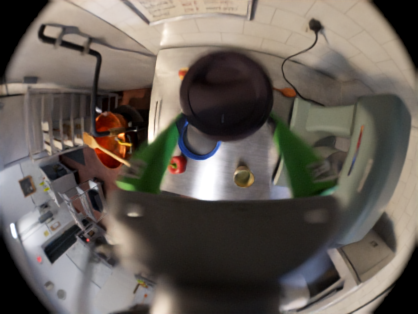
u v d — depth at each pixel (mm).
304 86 378
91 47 259
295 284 184
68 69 343
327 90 356
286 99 410
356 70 192
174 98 476
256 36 286
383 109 77
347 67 213
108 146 1009
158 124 517
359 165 143
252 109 99
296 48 275
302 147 71
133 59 487
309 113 367
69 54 223
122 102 1443
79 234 1794
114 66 526
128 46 348
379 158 93
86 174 2060
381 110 82
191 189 581
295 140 78
